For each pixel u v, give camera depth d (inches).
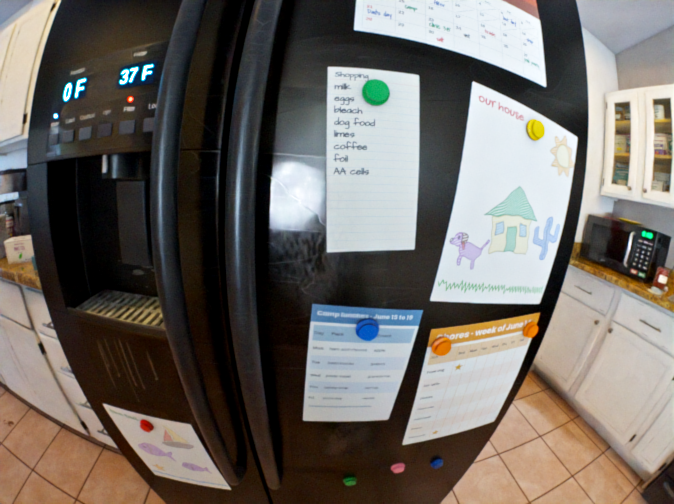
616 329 35.19
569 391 44.04
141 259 12.62
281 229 10.55
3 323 13.89
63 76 6.28
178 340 8.35
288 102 9.29
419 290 12.24
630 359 30.15
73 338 9.95
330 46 8.87
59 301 9.26
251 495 15.91
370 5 8.49
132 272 13.67
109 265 13.22
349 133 9.95
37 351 16.13
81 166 10.38
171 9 6.99
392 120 10.06
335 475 15.90
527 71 10.14
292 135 9.66
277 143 9.65
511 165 11.34
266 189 10.05
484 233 12.01
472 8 8.93
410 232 11.39
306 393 12.93
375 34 8.95
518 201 11.87
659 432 17.38
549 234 12.77
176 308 8.12
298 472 15.23
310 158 10.01
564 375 46.71
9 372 15.59
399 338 12.80
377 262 11.55
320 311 11.72
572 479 24.83
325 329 12.01
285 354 12.09
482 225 11.87
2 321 13.79
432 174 10.90
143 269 13.77
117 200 11.49
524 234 12.44
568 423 38.99
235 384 12.28
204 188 9.61
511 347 14.59
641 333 28.91
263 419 10.15
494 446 37.62
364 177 10.49
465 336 13.51
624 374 30.54
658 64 27.39
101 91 7.29
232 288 8.14
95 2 5.42
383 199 10.85
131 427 12.25
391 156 10.42
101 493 14.96
